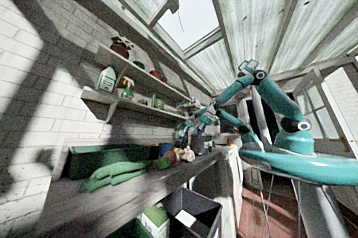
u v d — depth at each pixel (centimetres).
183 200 108.5
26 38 48.2
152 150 62.1
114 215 25.2
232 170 124.9
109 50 61.4
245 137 79.9
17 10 47.3
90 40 69.8
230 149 147.6
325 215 49.7
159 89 110.8
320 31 119.4
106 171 27.5
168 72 141.1
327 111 116.7
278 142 52.4
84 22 68.6
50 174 47.5
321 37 127.9
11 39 44.8
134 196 26.9
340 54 162.1
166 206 92.7
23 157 42.7
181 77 170.3
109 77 65.0
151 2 85.1
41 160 46.2
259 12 96.3
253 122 602.5
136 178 34.8
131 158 48.0
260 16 99.9
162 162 42.4
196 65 173.9
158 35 106.6
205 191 110.4
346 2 91.4
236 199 117.1
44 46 52.3
